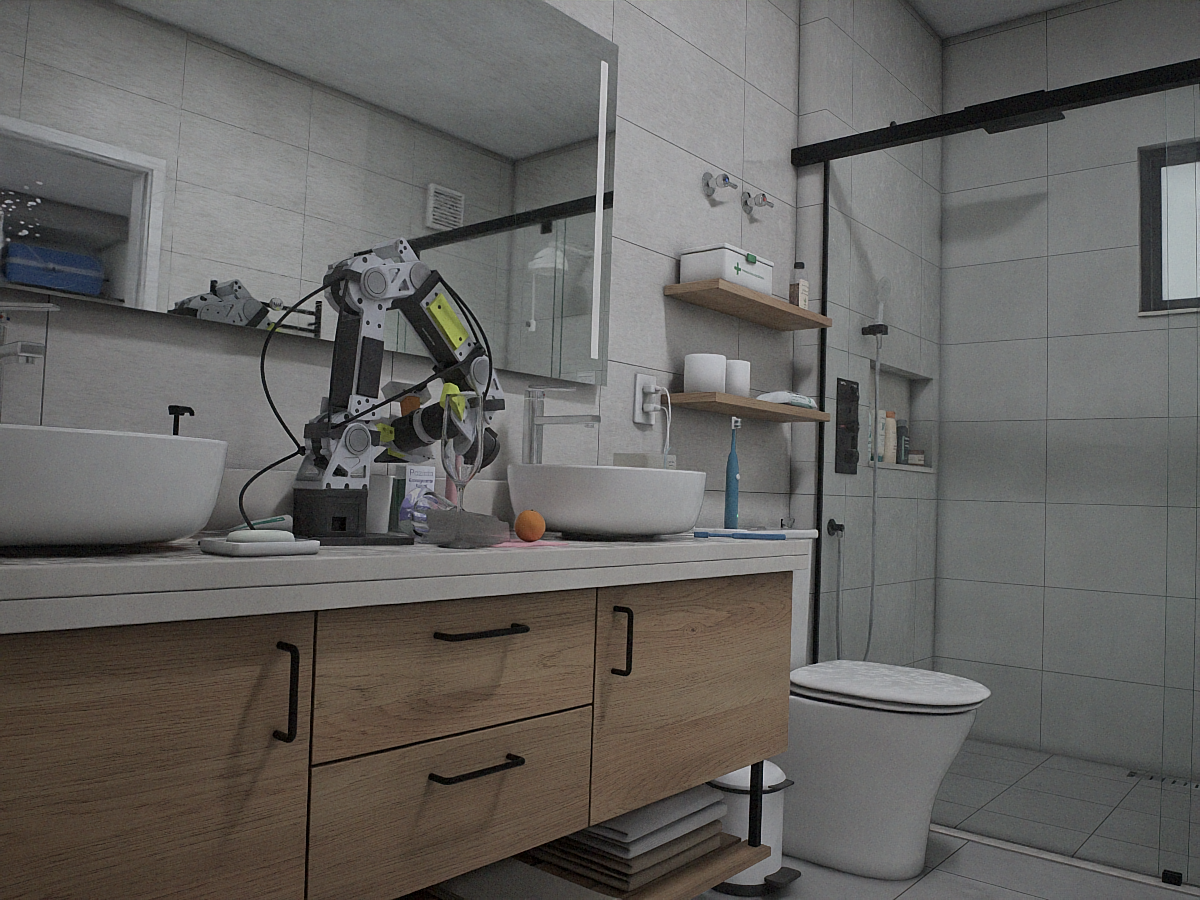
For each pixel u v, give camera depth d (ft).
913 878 7.072
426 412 4.809
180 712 3.128
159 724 3.072
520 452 6.551
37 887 2.773
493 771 4.066
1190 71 7.168
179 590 3.054
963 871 7.225
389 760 3.789
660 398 7.799
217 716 3.229
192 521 3.417
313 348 5.293
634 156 7.543
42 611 2.729
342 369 4.401
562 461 6.881
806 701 7.212
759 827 6.335
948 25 11.618
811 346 9.391
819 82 9.491
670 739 5.267
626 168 7.464
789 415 8.447
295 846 3.456
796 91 9.618
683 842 5.922
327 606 3.483
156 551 3.428
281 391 5.138
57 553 3.142
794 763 7.399
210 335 4.824
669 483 5.436
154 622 2.990
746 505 8.829
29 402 4.161
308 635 3.508
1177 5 10.187
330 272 4.389
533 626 4.431
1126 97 7.574
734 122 8.698
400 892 3.825
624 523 5.289
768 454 9.142
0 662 2.708
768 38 9.191
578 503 5.218
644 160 7.644
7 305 3.798
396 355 5.737
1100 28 10.715
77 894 2.862
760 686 6.018
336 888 3.590
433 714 3.966
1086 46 10.810
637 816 5.729
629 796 4.984
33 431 2.878
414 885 3.881
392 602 3.711
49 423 4.226
